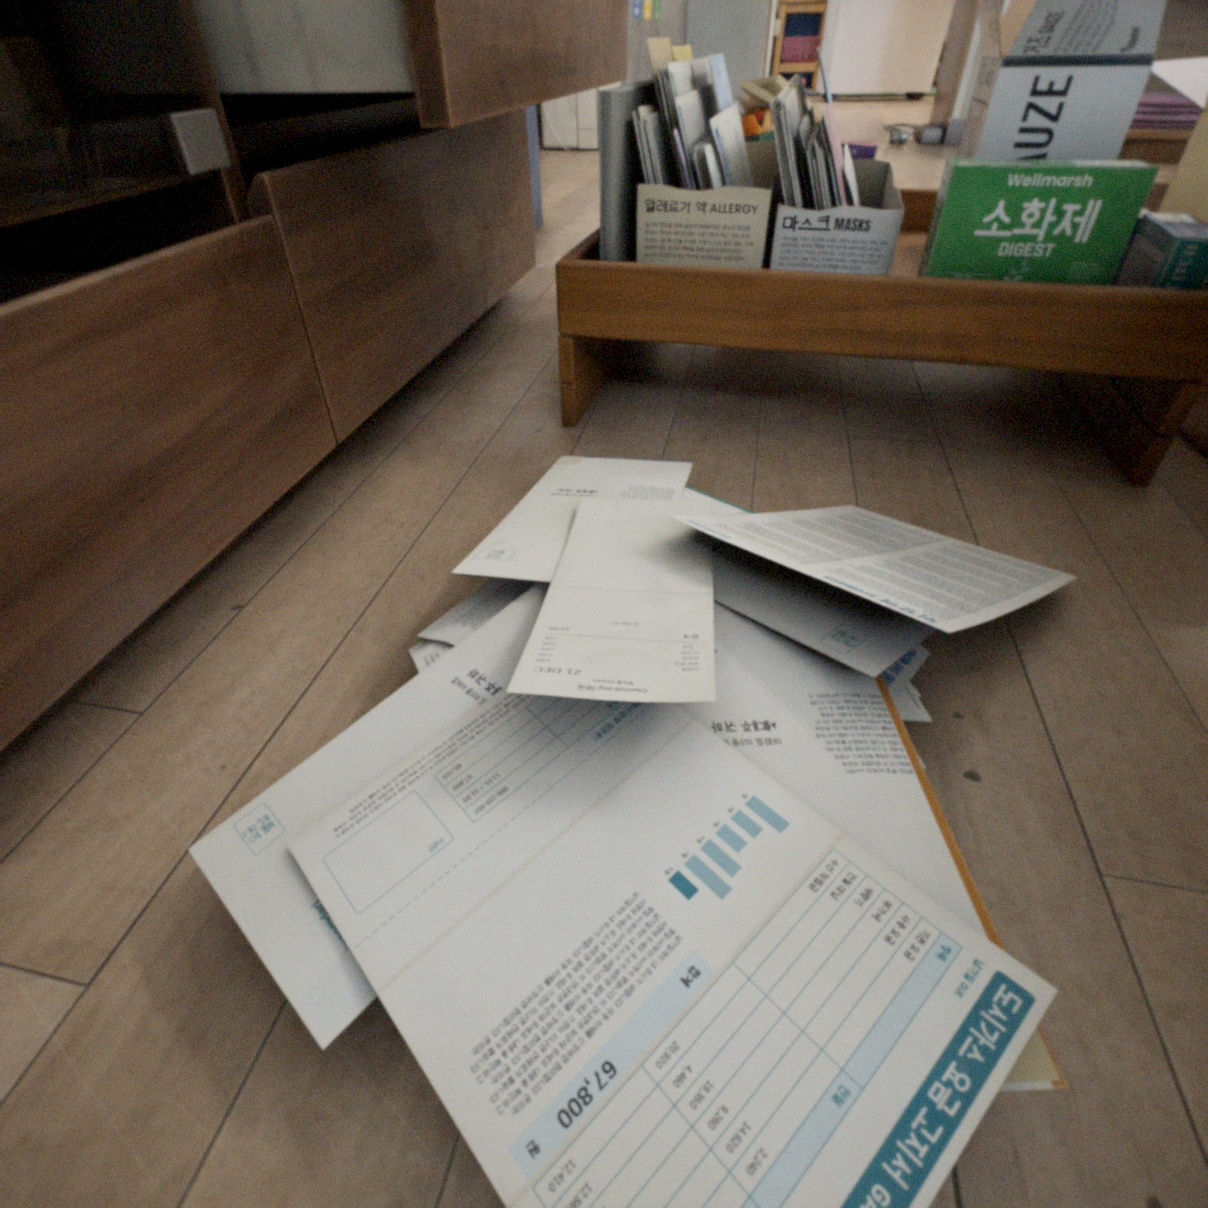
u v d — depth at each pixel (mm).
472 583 439
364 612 419
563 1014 209
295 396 450
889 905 223
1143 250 482
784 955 216
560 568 350
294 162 850
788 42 4226
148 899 280
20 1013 247
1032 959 256
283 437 443
